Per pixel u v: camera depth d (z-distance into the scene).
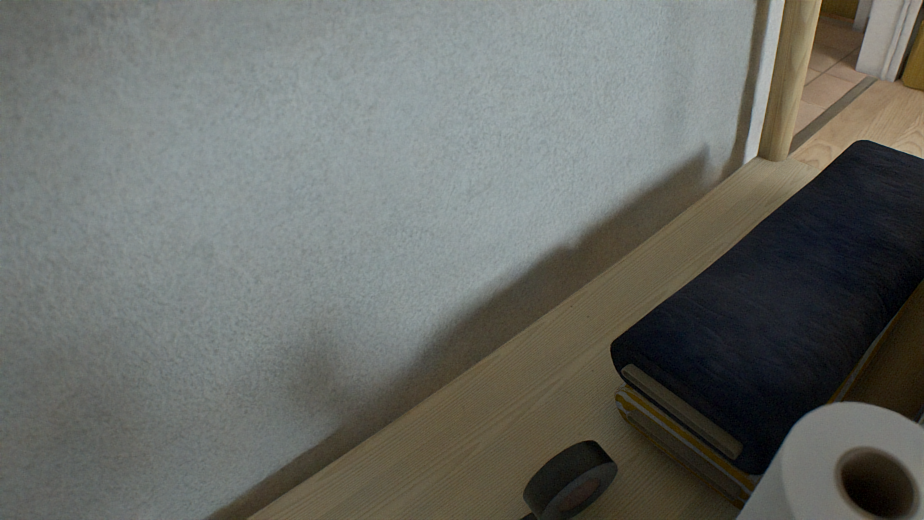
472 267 0.674
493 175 0.620
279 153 0.448
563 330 0.723
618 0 0.607
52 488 0.448
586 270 0.847
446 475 0.591
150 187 0.392
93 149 0.353
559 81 0.613
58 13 0.301
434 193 0.578
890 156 0.696
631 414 0.572
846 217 0.615
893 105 1.455
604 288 0.769
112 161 0.365
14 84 0.303
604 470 0.502
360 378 0.644
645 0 0.636
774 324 0.515
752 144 1.034
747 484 0.475
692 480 0.544
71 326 0.398
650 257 0.802
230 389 0.531
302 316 0.546
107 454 0.471
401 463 0.608
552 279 0.799
